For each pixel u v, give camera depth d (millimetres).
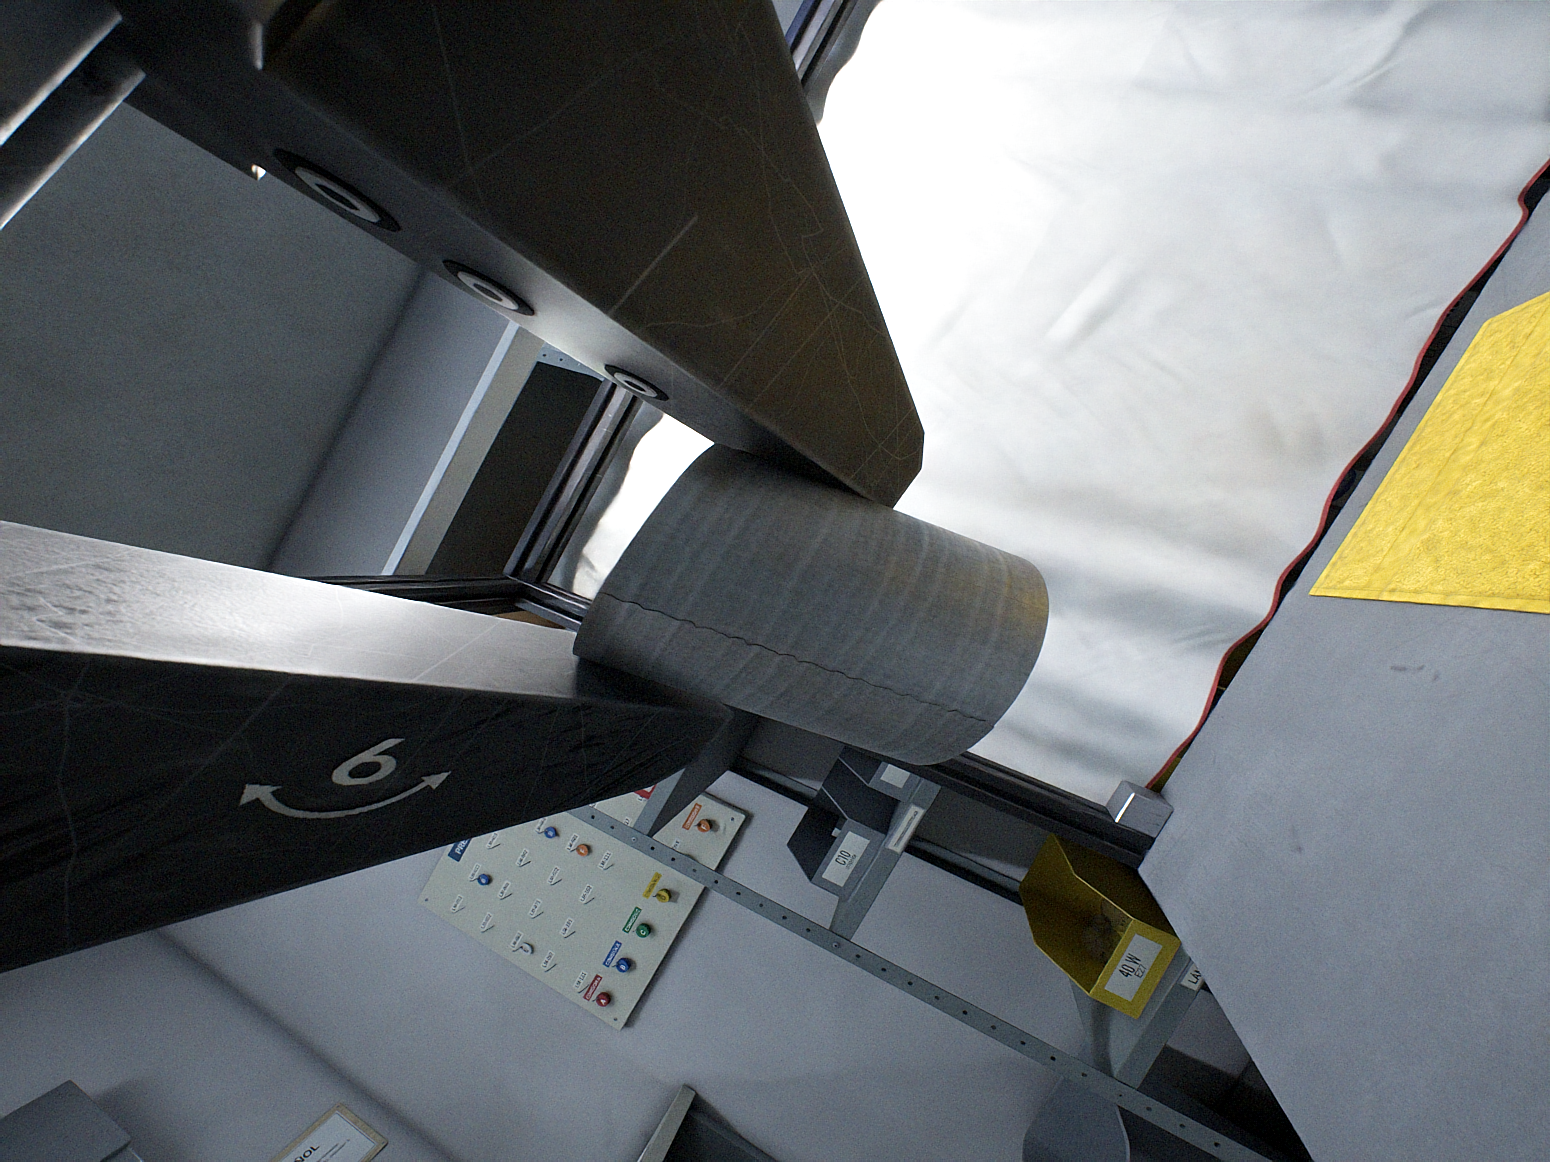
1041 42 629
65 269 1124
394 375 1687
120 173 1122
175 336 1308
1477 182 531
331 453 1721
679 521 59
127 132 1104
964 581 66
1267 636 516
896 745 68
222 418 1460
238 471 1550
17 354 1126
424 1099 1438
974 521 608
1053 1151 1051
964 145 655
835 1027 1210
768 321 55
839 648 61
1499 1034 223
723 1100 1254
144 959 1625
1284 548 537
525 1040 1385
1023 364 610
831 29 663
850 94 680
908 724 65
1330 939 307
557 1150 1338
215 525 1568
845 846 855
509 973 1412
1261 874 374
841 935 823
